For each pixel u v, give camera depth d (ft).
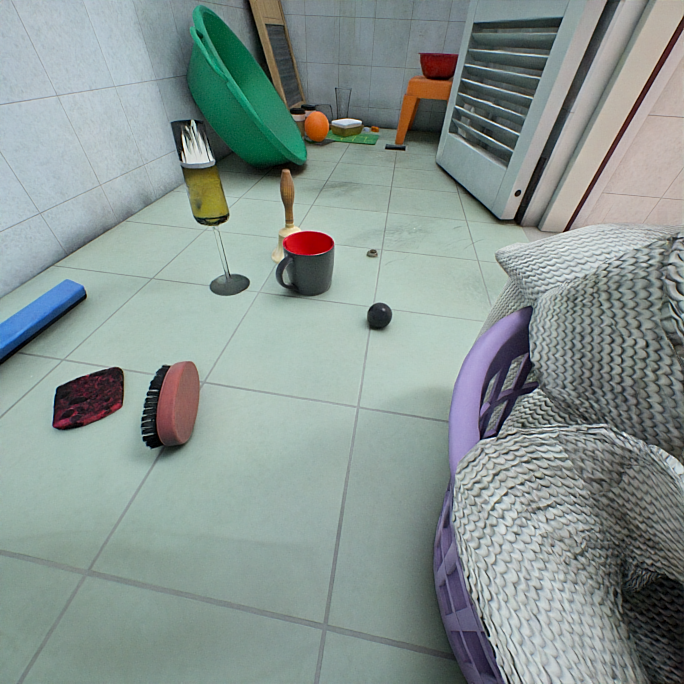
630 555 0.327
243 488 1.007
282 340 1.497
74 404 1.172
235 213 2.519
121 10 2.128
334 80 4.759
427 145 4.353
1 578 0.824
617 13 1.706
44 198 1.819
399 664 0.736
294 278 1.679
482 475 0.340
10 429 1.125
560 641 0.269
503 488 0.338
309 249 1.816
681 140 2.111
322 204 2.713
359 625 0.782
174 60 2.669
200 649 0.742
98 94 2.051
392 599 0.821
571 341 0.412
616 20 1.724
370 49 4.453
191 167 1.311
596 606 0.298
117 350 1.415
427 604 0.816
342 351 1.459
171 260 1.978
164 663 0.724
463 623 0.568
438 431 1.178
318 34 4.434
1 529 0.903
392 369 1.390
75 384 1.233
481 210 2.738
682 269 0.259
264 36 3.787
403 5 4.106
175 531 0.915
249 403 1.238
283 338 1.507
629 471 0.307
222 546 0.892
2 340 1.287
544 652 0.261
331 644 0.756
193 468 1.047
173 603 0.800
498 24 2.502
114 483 1.005
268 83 3.412
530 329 0.452
